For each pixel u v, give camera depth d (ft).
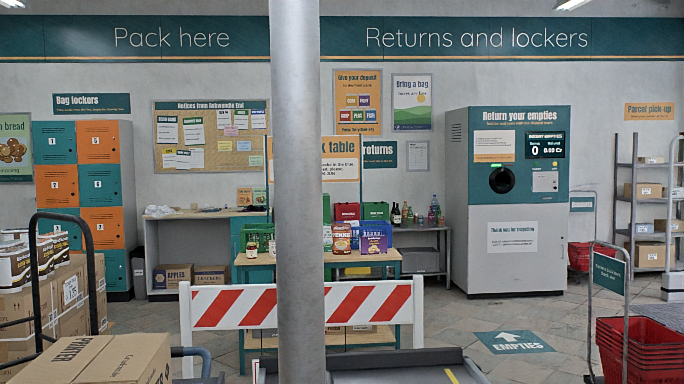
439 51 19.415
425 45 19.355
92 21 18.330
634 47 20.017
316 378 1.474
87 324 12.449
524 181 17.213
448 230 18.587
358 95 19.337
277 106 1.414
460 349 5.476
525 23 19.596
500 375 11.824
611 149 20.319
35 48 18.247
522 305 16.874
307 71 1.398
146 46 18.546
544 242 17.439
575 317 15.643
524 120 17.046
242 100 18.961
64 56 18.347
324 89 19.228
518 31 19.598
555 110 17.104
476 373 5.104
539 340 13.865
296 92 1.392
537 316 15.785
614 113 20.212
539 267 17.496
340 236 12.251
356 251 12.676
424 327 14.989
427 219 19.840
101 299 13.318
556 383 11.389
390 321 7.280
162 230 19.105
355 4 19.073
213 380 4.939
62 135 17.114
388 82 19.400
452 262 19.003
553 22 19.680
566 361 12.521
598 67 20.013
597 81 20.054
